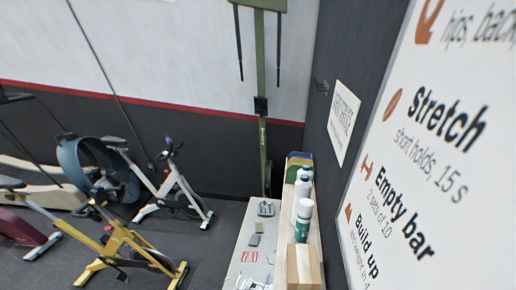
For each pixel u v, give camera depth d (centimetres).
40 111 236.9
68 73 208.3
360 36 50.6
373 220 33.7
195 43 188.8
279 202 186.0
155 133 254.1
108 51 194.4
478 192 15.6
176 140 260.5
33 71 207.6
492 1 15.6
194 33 183.6
